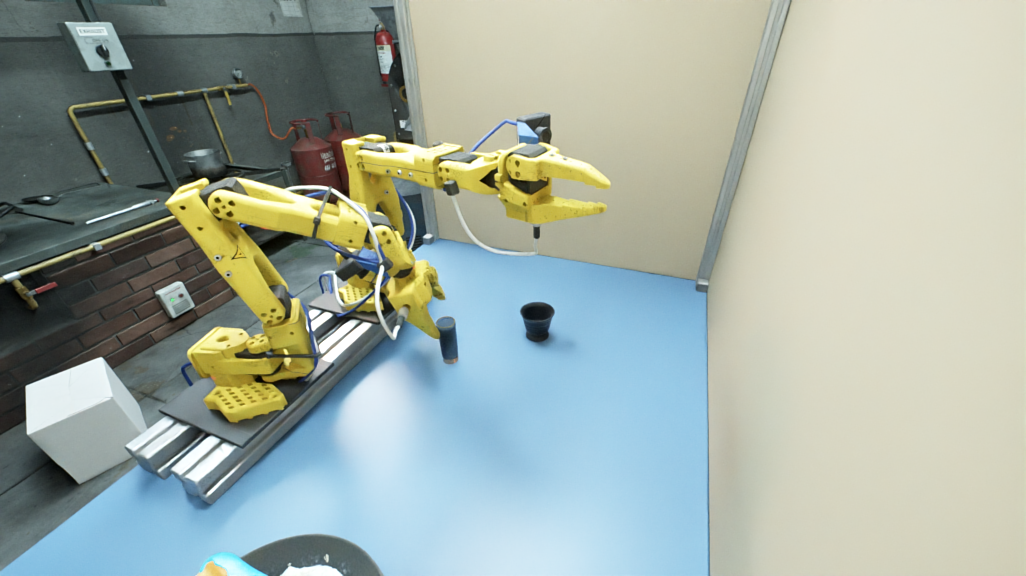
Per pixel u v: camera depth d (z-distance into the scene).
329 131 3.954
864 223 0.206
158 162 1.983
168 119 2.682
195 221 0.348
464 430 0.486
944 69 0.166
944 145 0.156
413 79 0.748
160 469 0.433
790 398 0.255
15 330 1.598
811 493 0.204
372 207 0.528
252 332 2.153
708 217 0.696
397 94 2.830
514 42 0.669
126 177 2.528
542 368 0.573
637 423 0.490
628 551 0.370
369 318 0.604
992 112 0.135
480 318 0.676
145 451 0.424
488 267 0.823
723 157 0.641
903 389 0.151
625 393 0.530
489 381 0.554
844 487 0.177
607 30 0.612
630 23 0.597
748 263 0.448
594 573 0.356
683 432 0.477
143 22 2.470
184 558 0.373
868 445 0.166
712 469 0.420
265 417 0.451
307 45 3.557
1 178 2.052
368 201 0.520
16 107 2.057
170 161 2.733
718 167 0.651
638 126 0.664
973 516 0.112
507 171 0.371
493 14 0.659
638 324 0.654
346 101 3.822
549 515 0.399
